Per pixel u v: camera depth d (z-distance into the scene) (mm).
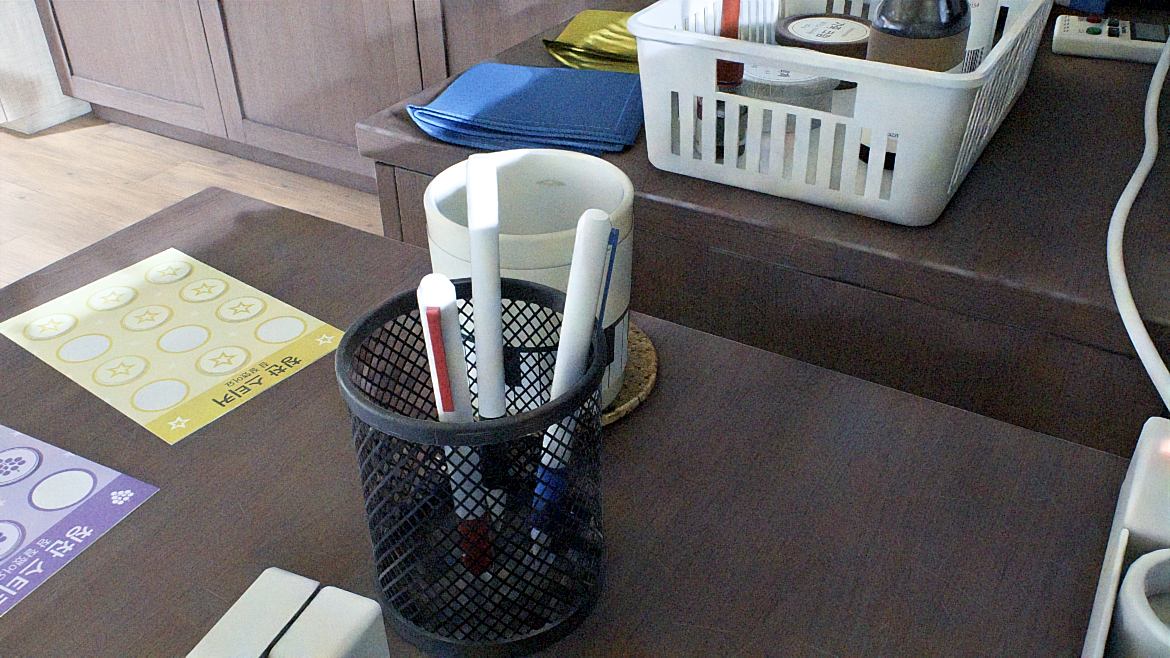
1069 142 656
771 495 397
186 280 538
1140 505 336
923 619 346
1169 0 884
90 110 2768
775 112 561
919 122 522
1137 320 467
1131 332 464
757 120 569
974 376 546
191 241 576
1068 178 611
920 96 514
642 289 634
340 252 563
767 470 409
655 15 602
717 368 468
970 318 531
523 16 1795
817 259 560
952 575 362
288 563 370
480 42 1870
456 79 741
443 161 668
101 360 477
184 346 486
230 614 253
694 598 354
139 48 2406
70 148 2560
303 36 2114
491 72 752
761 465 412
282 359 477
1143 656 294
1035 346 520
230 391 456
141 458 419
